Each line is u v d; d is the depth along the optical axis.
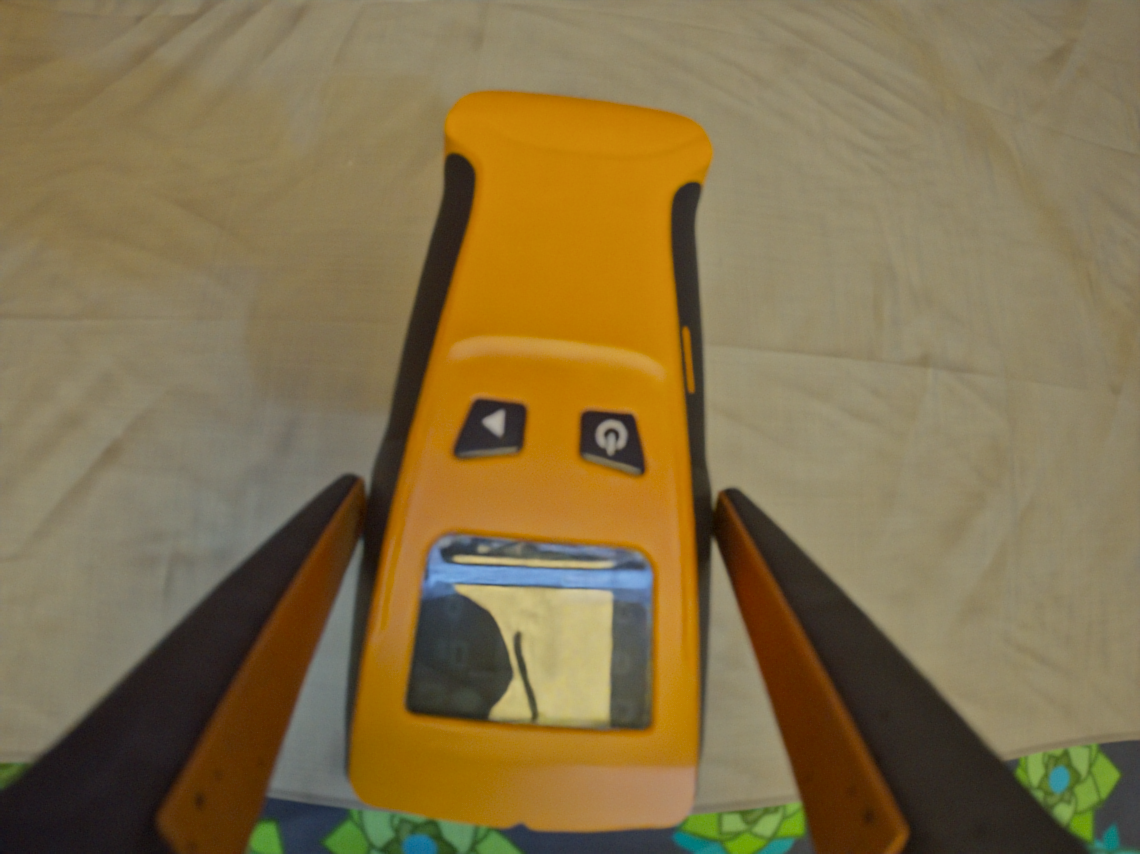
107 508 0.219
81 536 0.215
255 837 0.200
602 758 0.101
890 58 0.322
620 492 0.111
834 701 0.068
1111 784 0.245
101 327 0.234
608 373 0.115
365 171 0.263
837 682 0.072
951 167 0.308
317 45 0.276
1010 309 0.292
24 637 0.202
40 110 0.252
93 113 0.255
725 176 0.284
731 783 0.227
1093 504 0.275
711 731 0.231
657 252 0.120
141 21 0.270
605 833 0.218
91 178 0.247
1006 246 0.301
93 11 0.268
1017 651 0.252
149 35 0.268
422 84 0.276
